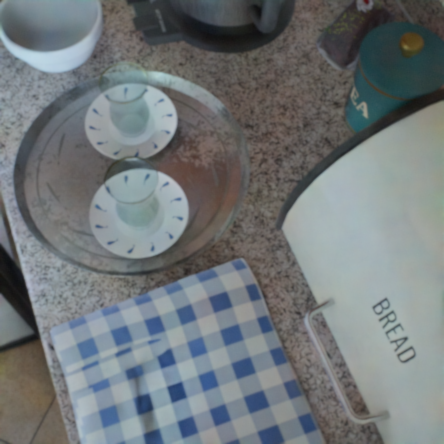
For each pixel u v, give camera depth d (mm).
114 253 708
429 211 566
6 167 759
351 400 646
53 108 785
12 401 1517
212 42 820
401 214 577
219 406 635
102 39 848
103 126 775
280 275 704
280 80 823
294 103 807
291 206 679
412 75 685
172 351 653
